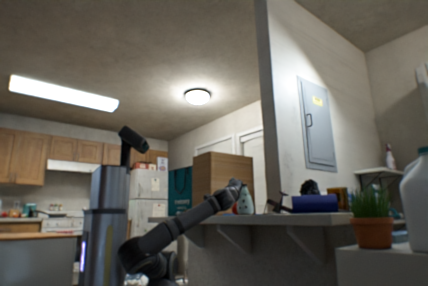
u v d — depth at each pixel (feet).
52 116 13.981
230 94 11.800
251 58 9.125
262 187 11.658
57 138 13.667
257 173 12.006
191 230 5.690
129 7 6.805
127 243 2.517
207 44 8.345
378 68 8.460
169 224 2.610
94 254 2.659
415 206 2.192
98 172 3.013
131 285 6.881
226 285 5.088
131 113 13.760
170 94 11.707
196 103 11.764
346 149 6.703
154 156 16.772
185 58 9.066
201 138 15.680
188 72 9.949
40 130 14.237
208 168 4.744
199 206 2.797
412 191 2.225
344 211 3.323
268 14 5.835
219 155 4.875
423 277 2.006
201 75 10.176
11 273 5.710
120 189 2.958
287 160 5.156
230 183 3.457
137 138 3.763
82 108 13.029
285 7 6.350
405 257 2.119
